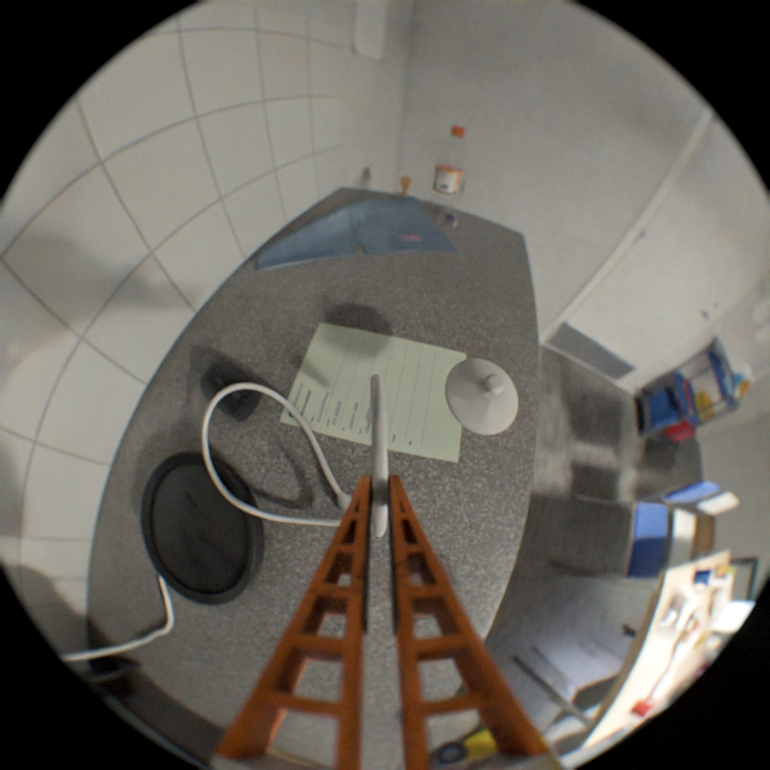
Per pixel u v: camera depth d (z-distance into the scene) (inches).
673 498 17.34
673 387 41.60
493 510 8.69
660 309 29.91
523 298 14.73
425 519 8.46
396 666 5.28
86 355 5.19
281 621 5.91
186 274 10.12
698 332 25.06
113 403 7.33
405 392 10.81
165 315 9.74
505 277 15.60
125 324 7.19
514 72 10.62
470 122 21.51
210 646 4.40
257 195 12.21
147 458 8.01
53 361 3.32
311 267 14.31
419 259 15.40
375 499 3.50
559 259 37.24
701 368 30.30
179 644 3.85
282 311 12.46
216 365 9.31
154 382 9.85
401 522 2.66
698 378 33.08
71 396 4.55
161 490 7.03
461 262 15.77
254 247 14.85
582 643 22.33
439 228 18.00
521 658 23.51
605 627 23.13
